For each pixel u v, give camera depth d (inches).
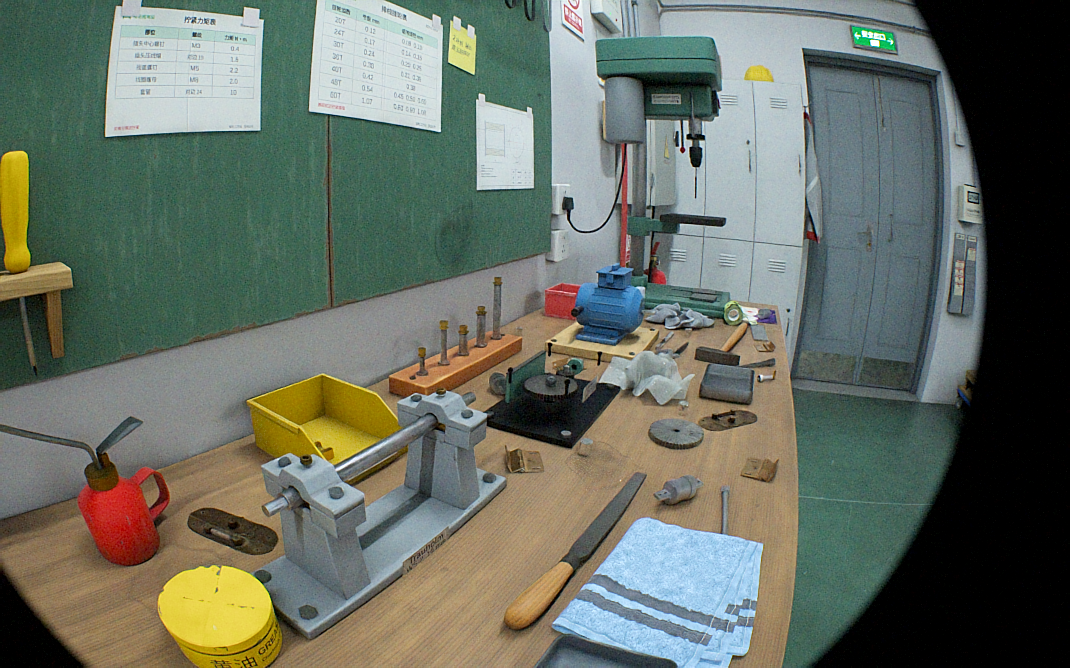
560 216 56.39
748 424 24.08
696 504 17.62
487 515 18.49
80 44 13.64
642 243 55.45
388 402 29.76
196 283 20.40
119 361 18.26
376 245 30.18
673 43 43.33
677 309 46.95
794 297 81.98
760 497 17.01
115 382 18.06
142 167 17.43
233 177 21.44
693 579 12.51
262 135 22.45
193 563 13.73
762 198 83.86
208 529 15.58
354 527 12.64
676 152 93.56
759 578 12.06
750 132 83.06
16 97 11.74
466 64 35.80
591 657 10.25
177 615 9.28
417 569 15.13
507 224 43.43
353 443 24.10
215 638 8.84
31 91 12.28
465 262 38.50
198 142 19.57
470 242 38.80
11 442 13.10
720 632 9.81
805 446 70.35
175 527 15.59
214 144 20.30
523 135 44.33
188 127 18.95
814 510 51.48
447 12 33.20
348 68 26.33
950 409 63.43
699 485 18.14
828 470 60.52
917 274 77.54
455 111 35.39
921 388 74.01
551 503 19.13
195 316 20.47
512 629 12.05
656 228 53.76
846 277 91.75
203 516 16.68
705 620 10.43
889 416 71.53
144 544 13.14
